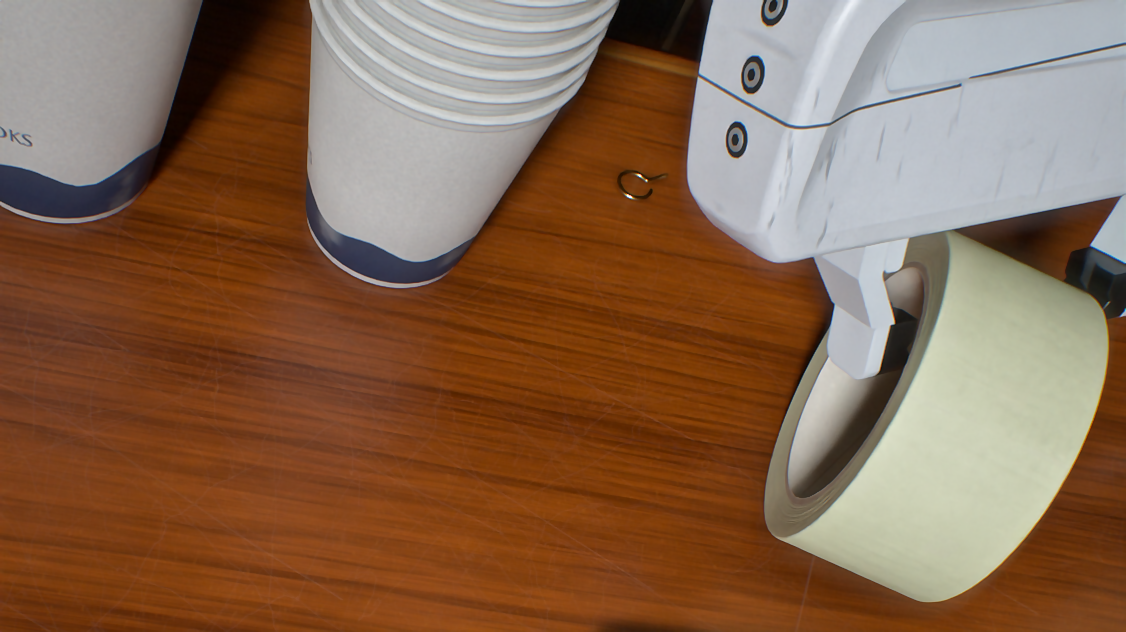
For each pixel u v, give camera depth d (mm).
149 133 381
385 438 396
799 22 275
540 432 413
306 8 477
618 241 463
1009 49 299
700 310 458
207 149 432
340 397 399
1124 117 323
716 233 479
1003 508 344
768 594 408
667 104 506
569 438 415
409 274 417
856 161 296
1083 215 544
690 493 418
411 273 416
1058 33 303
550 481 405
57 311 386
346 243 408
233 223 420
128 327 390
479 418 410
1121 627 441
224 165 430
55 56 329
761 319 464
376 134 356
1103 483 472
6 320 380
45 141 361
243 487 375
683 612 396
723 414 438
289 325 407
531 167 469
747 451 433
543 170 470
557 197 465
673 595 398
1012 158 316
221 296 405
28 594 343
